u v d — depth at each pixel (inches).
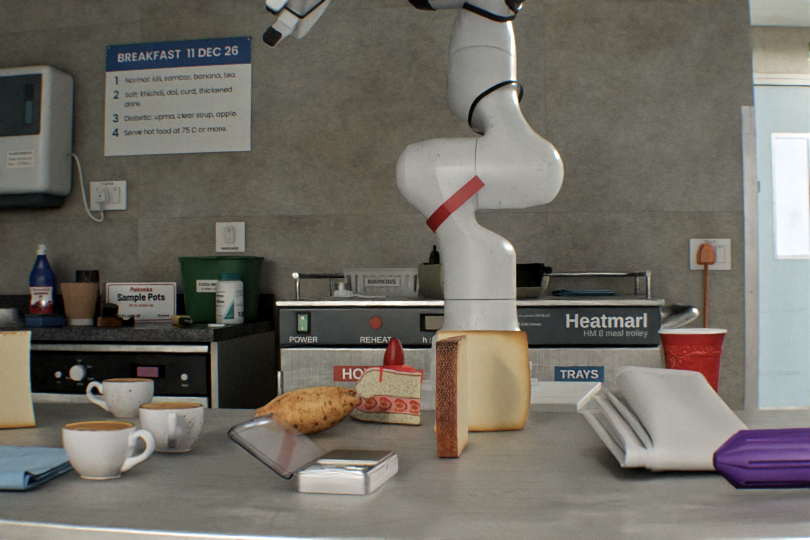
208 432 51.80
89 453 38.63
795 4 224.33
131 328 112.50
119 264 137.31
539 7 130.80
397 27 132.89
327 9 133.92
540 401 65.10
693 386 45.65
